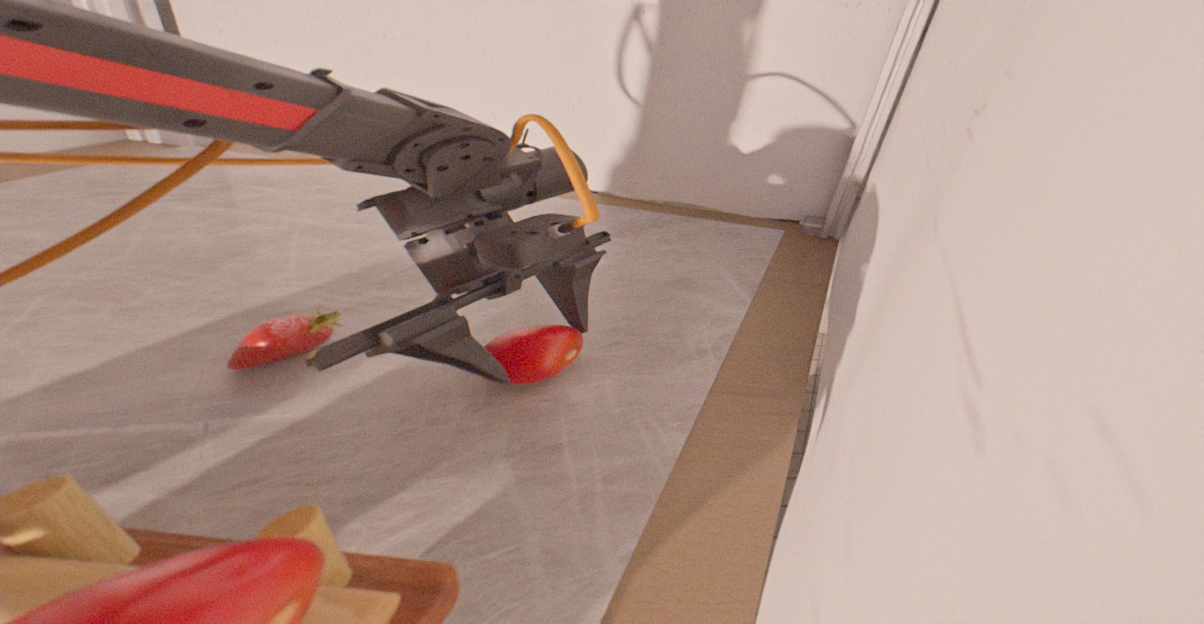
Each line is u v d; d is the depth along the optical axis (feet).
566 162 0.891
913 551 0.318
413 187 0.958
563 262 1.147
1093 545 0.186
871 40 1.682
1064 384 0.227
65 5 0.558
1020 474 0.238
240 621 0.353
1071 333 0.233
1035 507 0.222
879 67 1.736
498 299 1.252
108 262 1.097
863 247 1.280
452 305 0.951
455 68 1.618
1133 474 0.178
